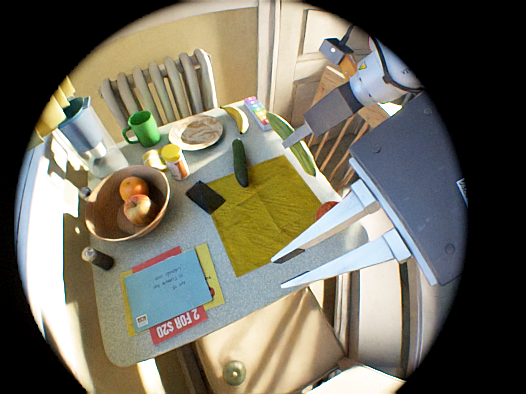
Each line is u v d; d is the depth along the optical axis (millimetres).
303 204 539
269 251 482
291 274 456
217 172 606
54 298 342
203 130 692
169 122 800
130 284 452
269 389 554
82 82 656
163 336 402
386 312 838
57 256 399
